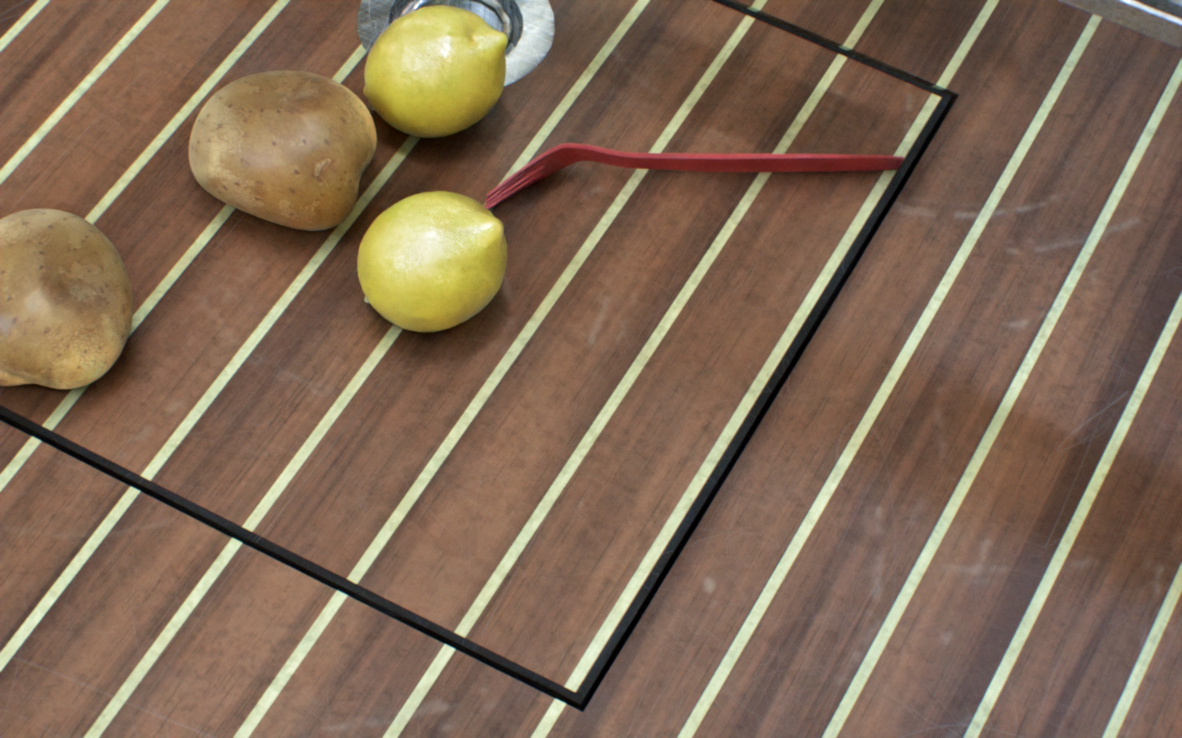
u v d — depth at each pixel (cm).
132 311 105.5
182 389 106.7
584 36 121.2
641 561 103.2
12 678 97.6
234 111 109.3
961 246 114.9
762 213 115.2
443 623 100.7
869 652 101.4
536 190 115.0
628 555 103.3
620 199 115.0
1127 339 112.3
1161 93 122.0
